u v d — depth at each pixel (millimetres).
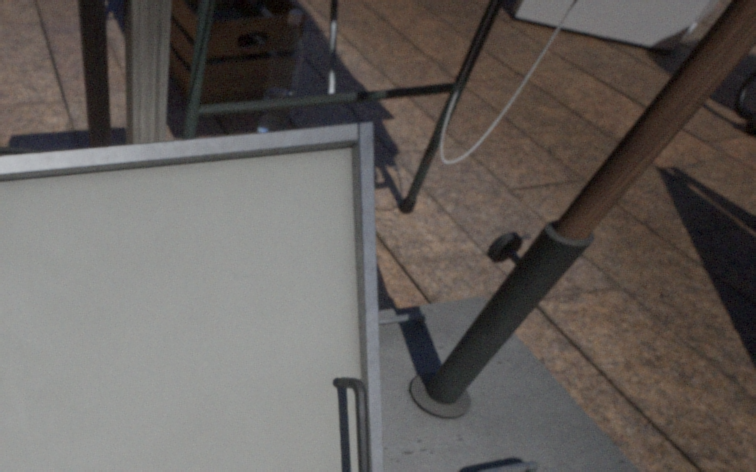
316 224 516
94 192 475
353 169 507
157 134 545
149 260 497
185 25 1481
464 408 833
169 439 540
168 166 481
